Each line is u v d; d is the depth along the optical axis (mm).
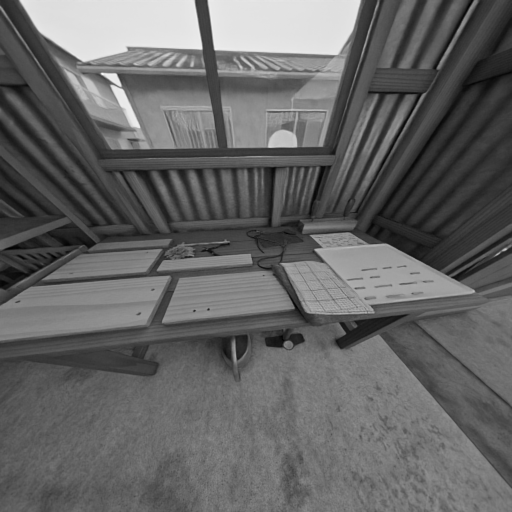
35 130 519
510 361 859
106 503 523
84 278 496
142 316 360
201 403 733
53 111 451
